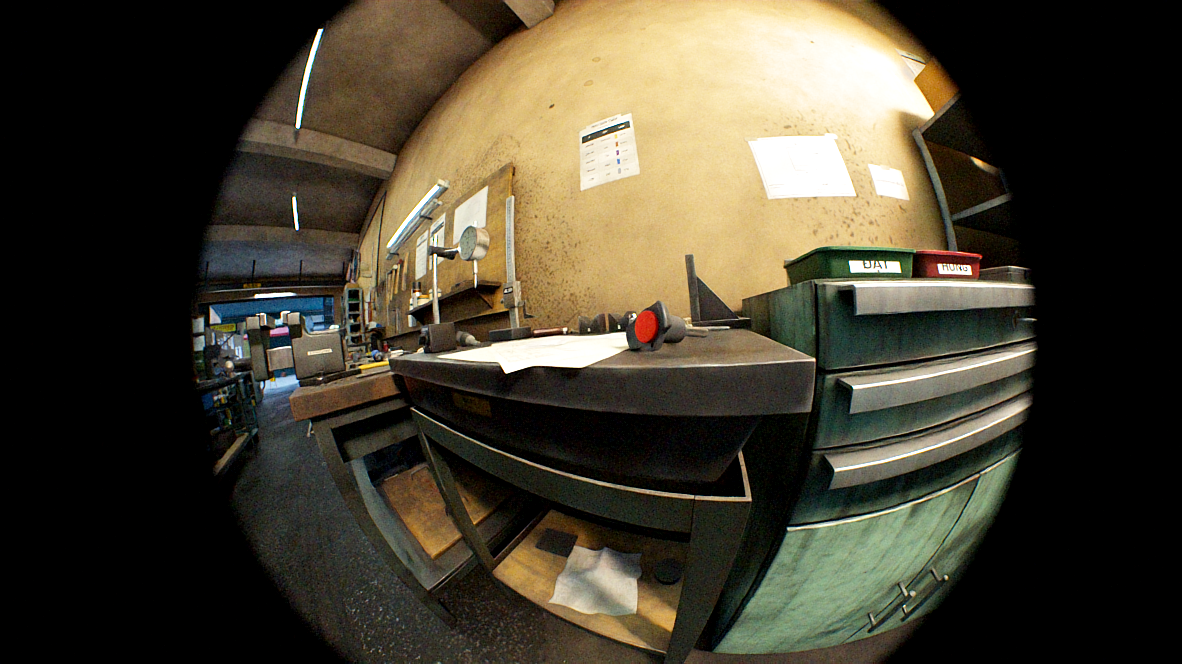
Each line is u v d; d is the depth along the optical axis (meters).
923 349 0.091
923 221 0.232
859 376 0.125
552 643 0.278
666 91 0.495
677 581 0.375
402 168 1.441
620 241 0.628
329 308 3.835
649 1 0.386
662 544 0.514
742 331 0.236
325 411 0.206
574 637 0.306
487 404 0.212
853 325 0.127
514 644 0.252
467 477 0.828
